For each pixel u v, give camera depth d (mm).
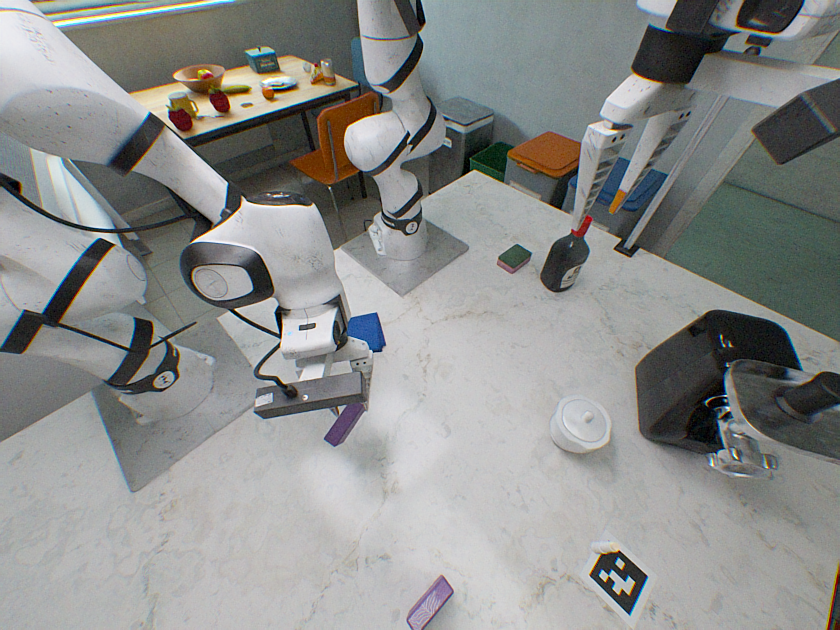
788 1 188
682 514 602
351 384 370
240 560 564
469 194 1242
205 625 514
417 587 541
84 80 308
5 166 895
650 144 336
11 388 1104
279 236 358
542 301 916
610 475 643
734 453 491
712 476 641
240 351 803
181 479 642
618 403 733
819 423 434
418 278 952
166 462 647
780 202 2426
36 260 420
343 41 2586
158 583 546
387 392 752
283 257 368
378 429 700
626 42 1444
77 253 446
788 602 527
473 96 2150
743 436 511
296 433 696
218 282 372
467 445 679
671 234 1731
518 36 1751
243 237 363
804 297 1861
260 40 2227
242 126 1662
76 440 689
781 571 551
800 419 434
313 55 2499
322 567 558
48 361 1126
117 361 554
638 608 524
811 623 512
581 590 538
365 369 511
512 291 940
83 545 578
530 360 801
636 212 1435
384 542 579
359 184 2603
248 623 515
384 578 548
